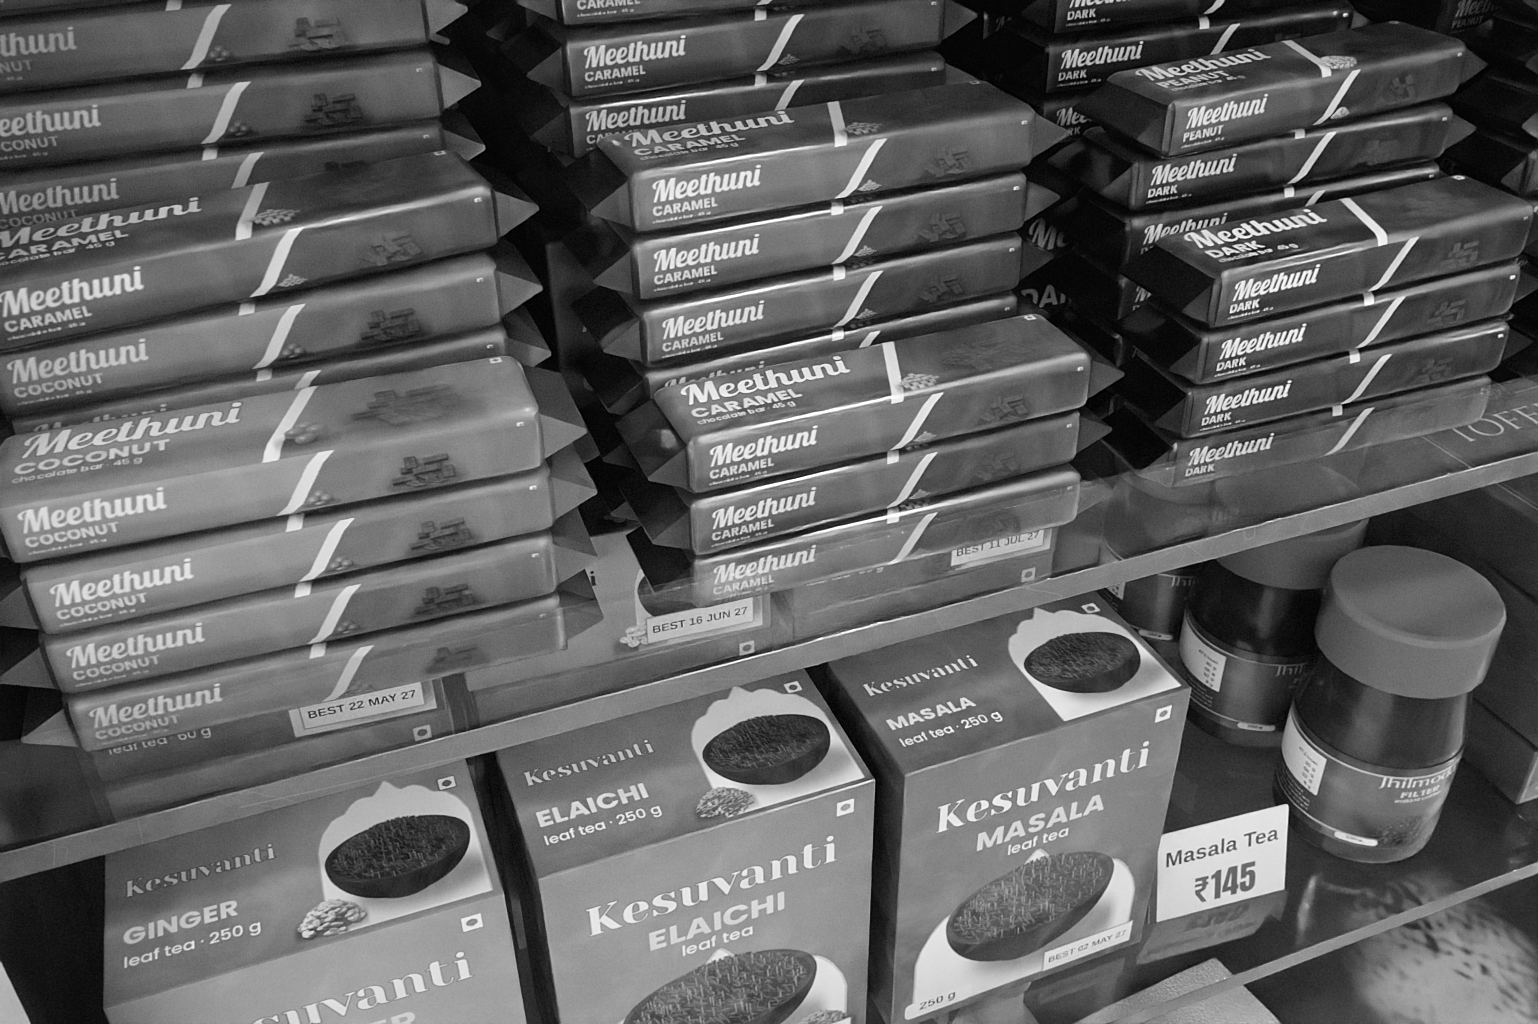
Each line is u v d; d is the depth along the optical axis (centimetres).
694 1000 54.0
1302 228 46.0
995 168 44.1
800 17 45.4
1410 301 47.3
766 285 43.1
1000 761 53.0
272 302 37.7
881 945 58.2
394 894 47.0
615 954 50.9
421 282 38.9
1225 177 47.4
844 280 43.9
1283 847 65.0
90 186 40.1
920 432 42.4
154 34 38.8
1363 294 46.8
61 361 36.2
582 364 45.3
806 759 52.1
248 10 39.3
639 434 41.3
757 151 40.8
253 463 35.2
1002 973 60.5
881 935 57.9
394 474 36.5
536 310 49.5
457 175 39.2
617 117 45.0
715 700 54.9
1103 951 62.7
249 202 37.8
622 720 54.0
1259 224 46.3
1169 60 51.2
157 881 47.6
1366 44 48.7
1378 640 60.6
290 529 36.4
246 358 38.0
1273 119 46.3
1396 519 73.8
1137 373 47.9
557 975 50.4
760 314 43.2
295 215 37.0
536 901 50.0
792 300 43.4
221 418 36.6
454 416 36.6
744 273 42.4
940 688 55.3
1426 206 47.4
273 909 46.6
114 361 36.7
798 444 40.9
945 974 58.9
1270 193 48.8
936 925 56.9
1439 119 49.7
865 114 43.2
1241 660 70.7
